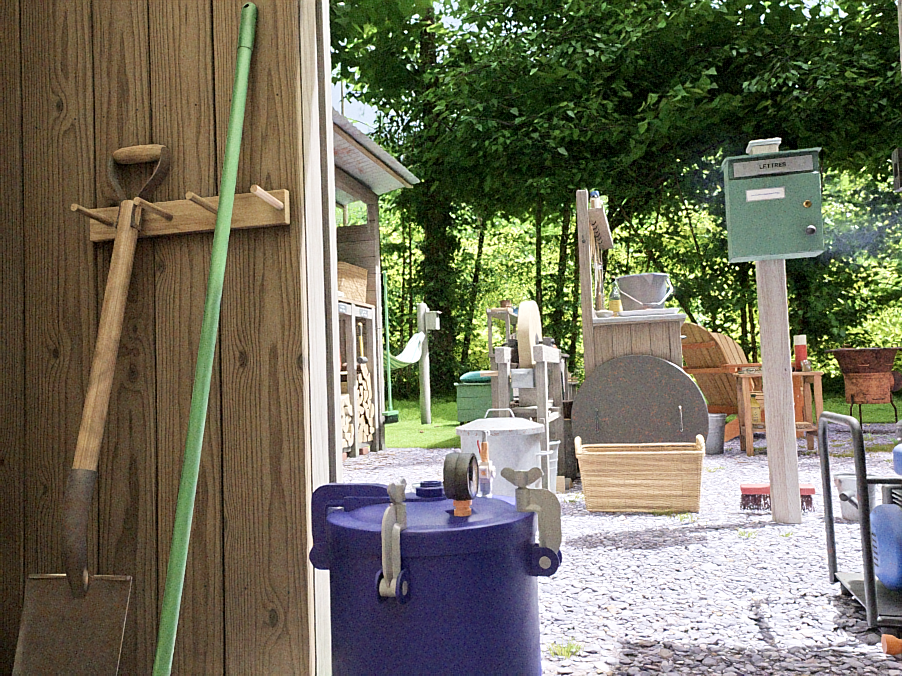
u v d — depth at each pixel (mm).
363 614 974
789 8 12757
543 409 3287
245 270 1357
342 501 1127
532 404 3508
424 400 9413
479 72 13733
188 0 1412
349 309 5811
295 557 1306
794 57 12878
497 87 14423
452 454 1017
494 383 6414
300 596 1301
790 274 13893
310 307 1351
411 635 947
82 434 1226
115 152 1404
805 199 2687
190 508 1094
